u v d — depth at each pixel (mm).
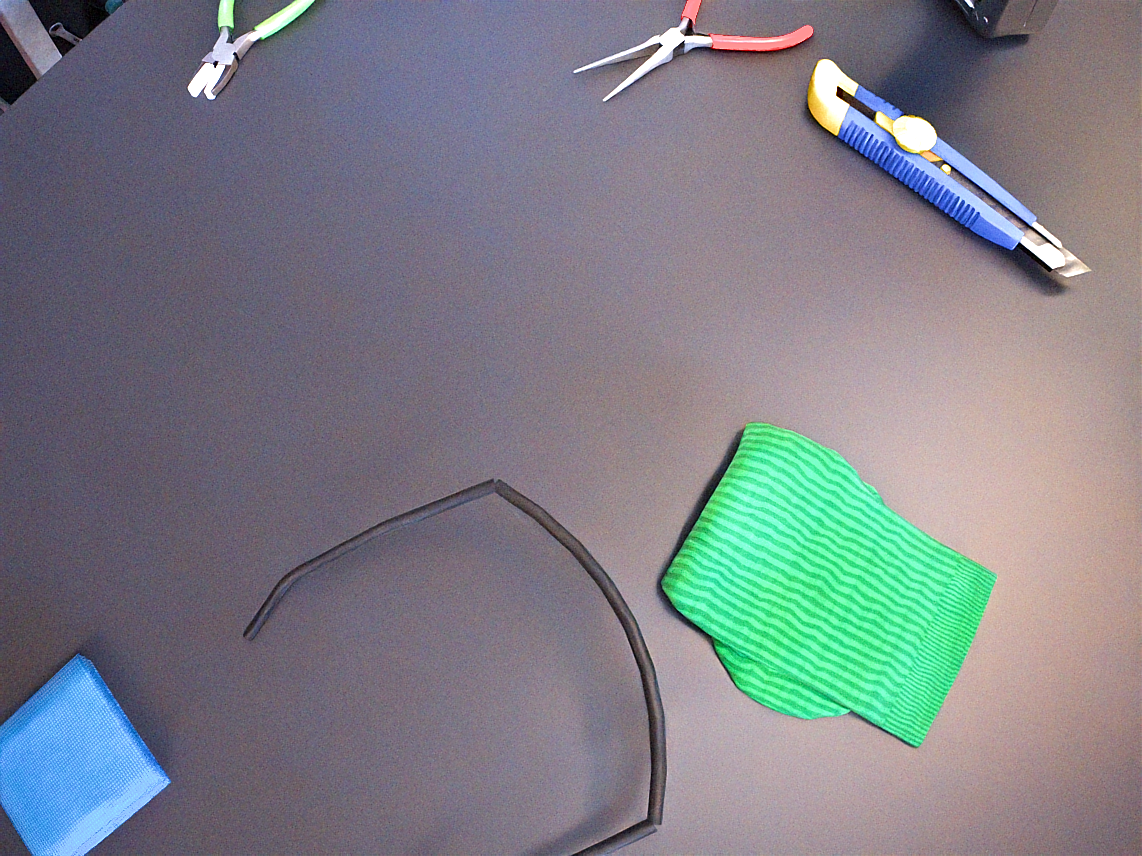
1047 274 429
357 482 386
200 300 425
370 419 398
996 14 471
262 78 486
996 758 333
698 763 337
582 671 353
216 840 321
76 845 304
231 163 460
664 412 399
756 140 462
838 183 451
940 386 403
